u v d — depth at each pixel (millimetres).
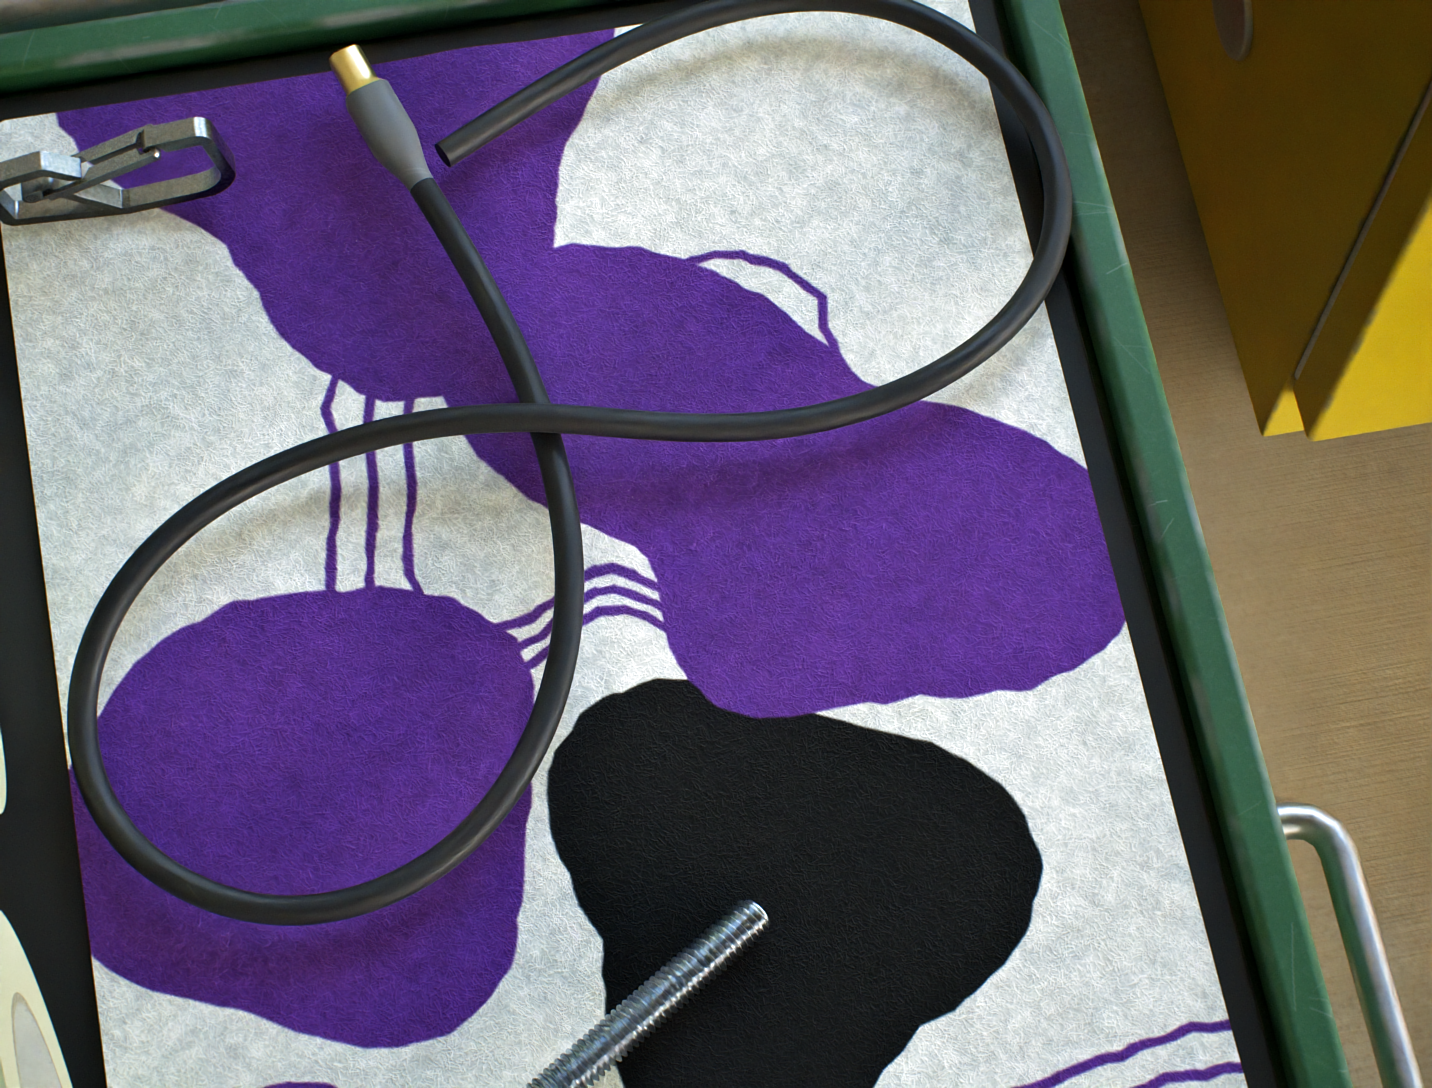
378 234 743
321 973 676
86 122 753
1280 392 1690
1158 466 720
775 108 759
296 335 733
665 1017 664
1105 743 700
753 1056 671
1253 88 1644
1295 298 1632
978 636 709
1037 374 734
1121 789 696
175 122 716
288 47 765
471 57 760
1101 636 710
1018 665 706
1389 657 1728
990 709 702
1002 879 688
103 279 737
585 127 755
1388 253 1476
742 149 754
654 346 734
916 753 698
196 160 749
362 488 719
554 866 686
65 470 718
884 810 693
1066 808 694
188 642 703
